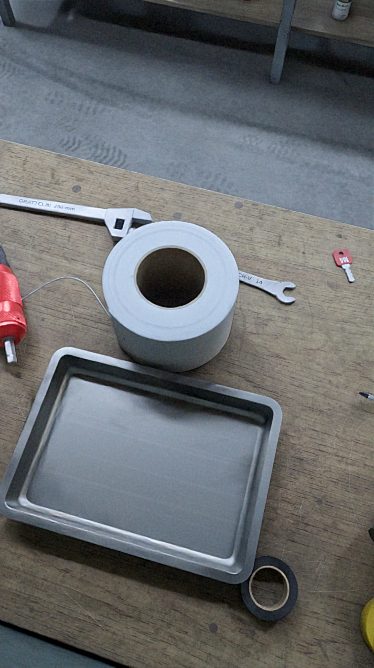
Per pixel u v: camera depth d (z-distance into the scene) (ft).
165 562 1.651
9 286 2.029
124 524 1.799
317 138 6.226
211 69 6.703
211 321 1.742
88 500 1.831
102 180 2.422
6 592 1.718
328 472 1.878
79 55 6.806
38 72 6.676
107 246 2.273
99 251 2.262
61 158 2.475
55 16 7.121
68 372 2.020
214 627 1.677
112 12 7.156
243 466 1.880
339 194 5.884
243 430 1.934
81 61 6.760
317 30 5.957
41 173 2.438
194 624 1.681
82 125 6.305
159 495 1.838
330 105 6.447
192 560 1.676
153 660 1.640
